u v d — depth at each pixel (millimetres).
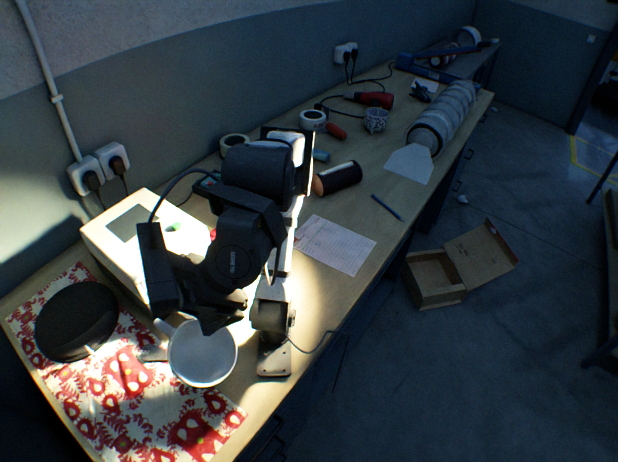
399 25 2086
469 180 2792
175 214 748
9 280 736
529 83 3872
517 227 2402
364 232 976
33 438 828
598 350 1481
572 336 1730
